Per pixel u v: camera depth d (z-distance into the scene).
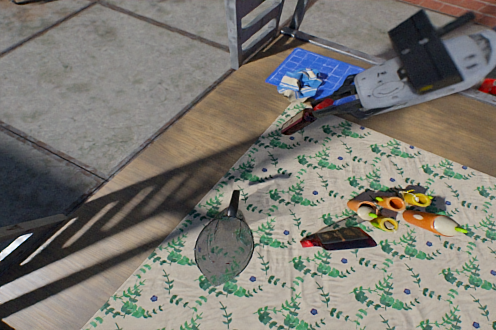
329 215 0.379
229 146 0.428
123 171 0.403
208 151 0.423
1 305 0.319
